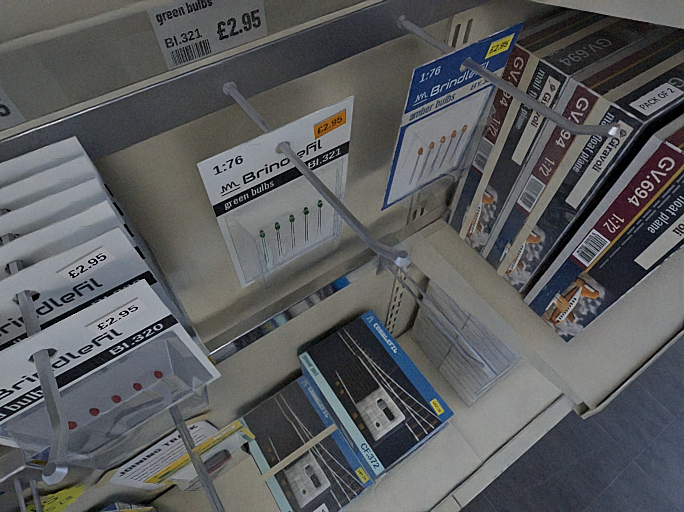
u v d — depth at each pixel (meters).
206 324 0.467
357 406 0.612
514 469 1.309
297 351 0.685
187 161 0.300
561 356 0.498
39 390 0.175
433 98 0.274
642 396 1.429
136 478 0.653
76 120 0.216
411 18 0.298
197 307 0.434
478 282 0.553
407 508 0.773
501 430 0.865
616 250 0.387
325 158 0.255
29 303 0.170
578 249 0.422
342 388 0.626
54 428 0.141
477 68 0.257
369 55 0.328
